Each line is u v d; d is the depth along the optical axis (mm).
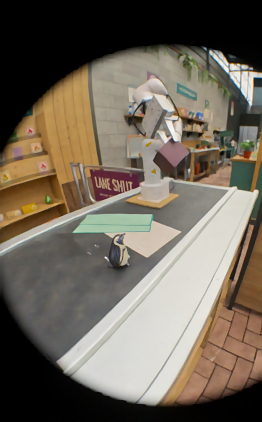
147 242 490
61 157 1992
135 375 203
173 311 298
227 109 7274
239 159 2024
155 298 324
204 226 569
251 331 1009
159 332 262
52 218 2087
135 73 2517
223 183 4450
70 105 1858
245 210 669
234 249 435
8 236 1642
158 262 411
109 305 302
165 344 244
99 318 277
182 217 641
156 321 280
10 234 1660
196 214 664
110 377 197
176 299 322
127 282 354
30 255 431
